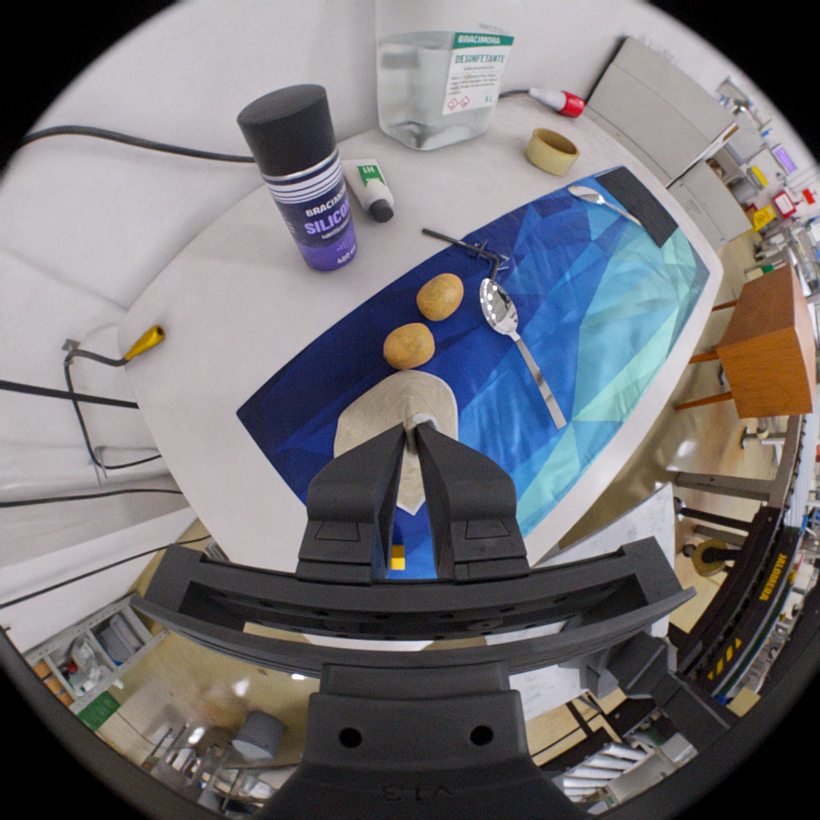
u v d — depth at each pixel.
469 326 0.288
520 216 0.300
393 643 0.266
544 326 0.292
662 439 1.113
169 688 0.868
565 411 0.289
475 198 0.300
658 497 0.368
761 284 0.566
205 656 0.927
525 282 0.294
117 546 0.492
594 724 1.003
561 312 0.295
